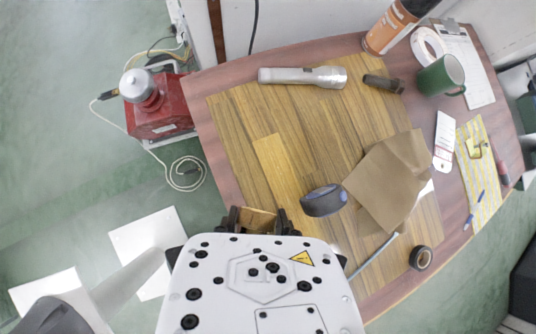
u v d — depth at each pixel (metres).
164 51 1.081
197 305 0.077
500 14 0.425
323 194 0.318
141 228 0.977
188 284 0.088
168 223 1.005
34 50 0.922
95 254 0.924
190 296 0.081
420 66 0.457
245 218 0.191
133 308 0.929
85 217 0.935
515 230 1.494
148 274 0.767
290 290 0.091
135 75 0.582
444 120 0.443
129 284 0.611
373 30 0.379
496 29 0.466
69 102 0.965
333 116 0.399
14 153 0.857
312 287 0.095
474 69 0.503
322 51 0.411
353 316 0.079
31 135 0.896
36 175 0.887
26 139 0.886
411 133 0.415
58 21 0.969
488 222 1.399
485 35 0.518
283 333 0.068
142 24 1.079
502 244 1.432
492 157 0.479
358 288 0.377
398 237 0.401
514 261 1.472
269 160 0.372
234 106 0.371
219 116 0.365
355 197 0.389
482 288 1.346
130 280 0.629
